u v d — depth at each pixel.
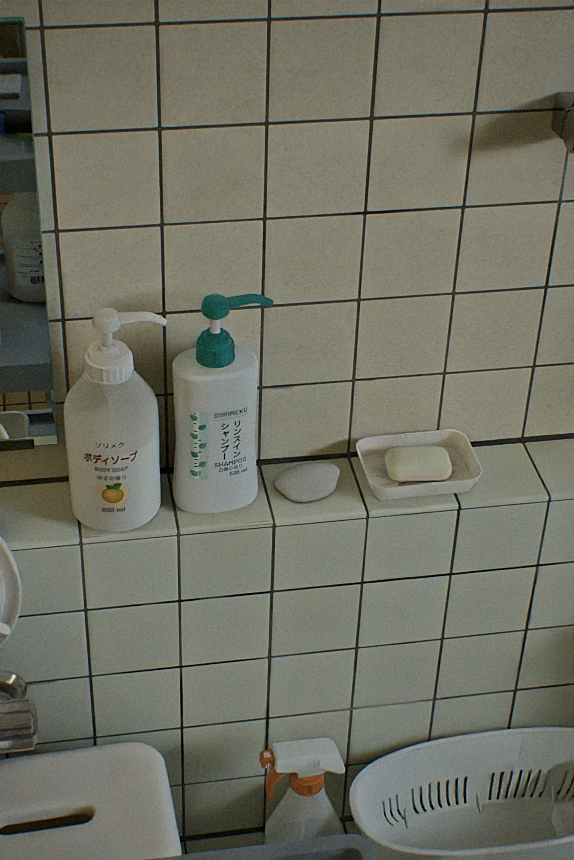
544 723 1.792
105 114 1.327
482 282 1.508
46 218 1.379
